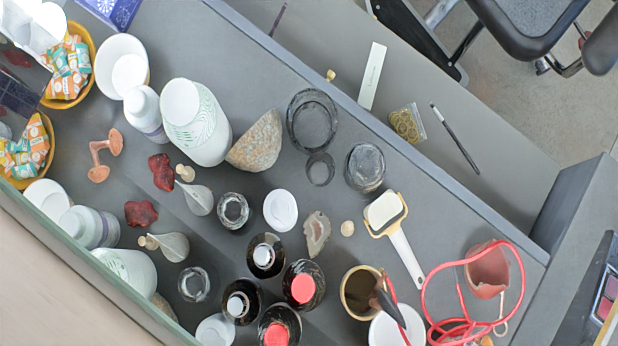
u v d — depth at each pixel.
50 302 0.384
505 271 1.422
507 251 1.450
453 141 1.723
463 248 1.450
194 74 1.470
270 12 1.741
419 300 1.444
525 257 1.449
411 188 1.457
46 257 0.464
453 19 2.390
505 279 1.416
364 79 1.659
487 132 1.725
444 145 1.723
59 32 1.166
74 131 1.464
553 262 1.448
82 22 1.477
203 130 1.190
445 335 1.397
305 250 1.450
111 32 1.476
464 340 1.296
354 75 1.732
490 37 2.386
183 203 1.456
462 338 1.312
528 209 1.714
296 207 1.330
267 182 1.458
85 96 1.468
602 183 1.457
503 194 1.716
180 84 1.136
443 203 1.455
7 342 0.289
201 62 1.472
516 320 1.442
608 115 2.372
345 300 1.439
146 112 1.261
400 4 2.200
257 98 1.467
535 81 2.378
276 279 1.447
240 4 1.743
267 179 1.458
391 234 1.430
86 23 1.477
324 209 1.455
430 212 1.454
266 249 1.212
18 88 1.134
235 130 1.464
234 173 1.459
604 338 1.090
